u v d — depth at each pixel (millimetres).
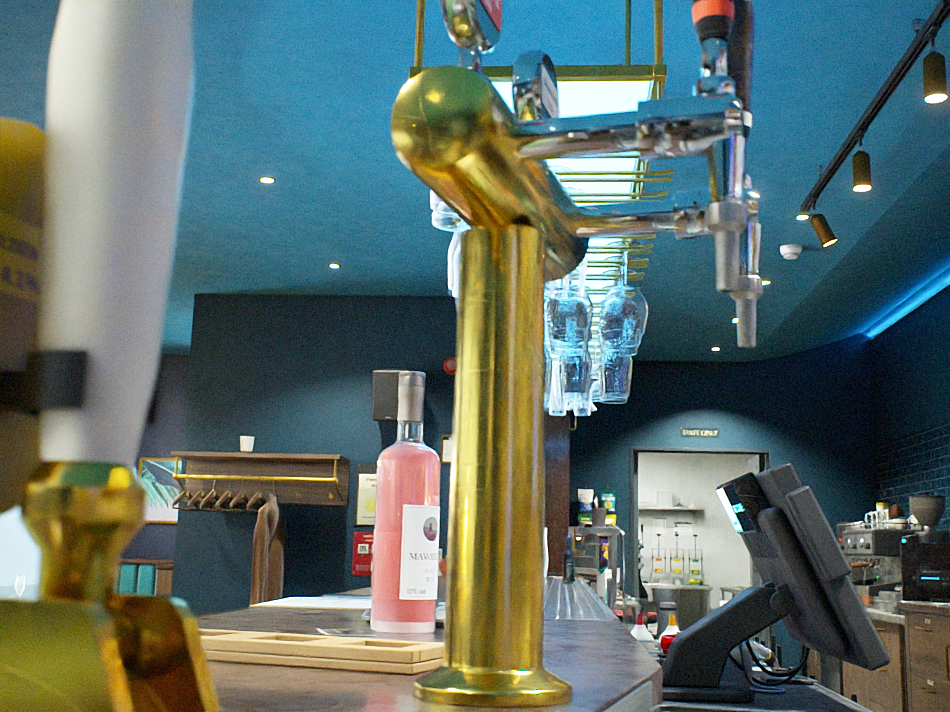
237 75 3605
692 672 1603
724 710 806
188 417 6619
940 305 6981
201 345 6696
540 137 658
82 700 300
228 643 866
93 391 331
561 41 3303
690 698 1560
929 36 2974
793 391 8489
